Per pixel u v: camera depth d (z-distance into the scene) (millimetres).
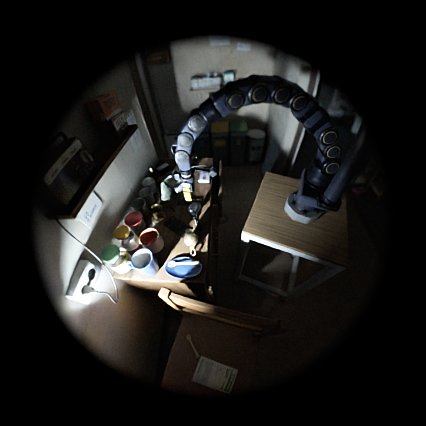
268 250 1483
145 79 1684
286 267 1375
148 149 942
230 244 1546
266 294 1256
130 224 675
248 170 2203
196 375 649
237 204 1845
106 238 593
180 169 517
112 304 604
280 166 1777
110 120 489
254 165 2264
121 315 656
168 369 673
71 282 413
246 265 1412
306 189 564
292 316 1140
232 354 704
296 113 387
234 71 1615
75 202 360
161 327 1099
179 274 597
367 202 1743
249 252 1484
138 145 819
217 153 2138
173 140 2029
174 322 1173
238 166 2271
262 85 319
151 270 566
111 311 593
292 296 1049
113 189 635
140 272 556
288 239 652
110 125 503
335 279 1268
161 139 2407
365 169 1686
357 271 1282
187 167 510
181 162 490
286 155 1659
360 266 1305
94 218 529
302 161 2264
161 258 647
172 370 670
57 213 343
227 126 1949
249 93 335
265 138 2215
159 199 850
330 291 1216
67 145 336
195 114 378
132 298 756
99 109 447
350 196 1816
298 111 377
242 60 1514
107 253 532
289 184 845
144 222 731
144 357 812
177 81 1718
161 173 956
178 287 695
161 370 975
